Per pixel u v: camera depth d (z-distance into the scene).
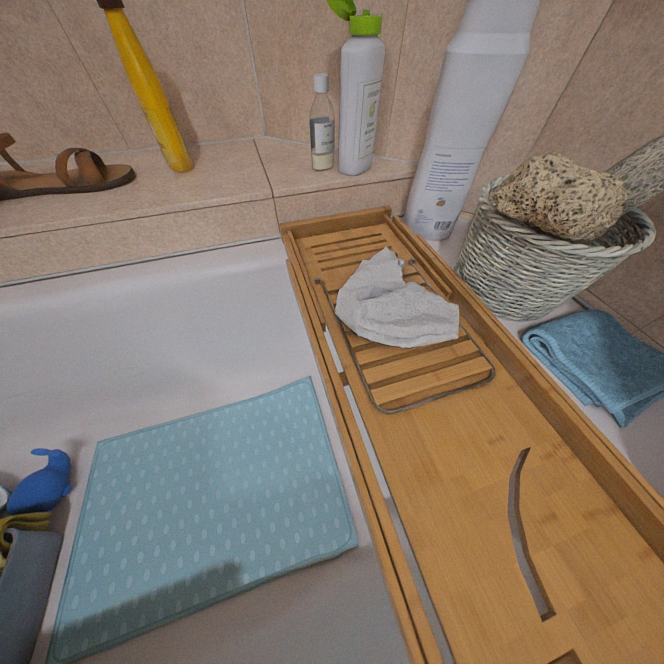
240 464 0.548
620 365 0.296
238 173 0.467
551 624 0.175
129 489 0.521
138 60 0.358
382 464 0.235
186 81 0.483
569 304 0.385
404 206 0.529
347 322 0.300
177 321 0.494
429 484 0.225
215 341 0.561
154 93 0.381
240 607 0.421
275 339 0.601
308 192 0.449
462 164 0.379
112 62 0.440
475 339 0.320
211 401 0.635
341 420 0.244
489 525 0.208
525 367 0.280
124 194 0.419
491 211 0.295
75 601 0.425
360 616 0.347
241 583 0.437
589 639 0.171
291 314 0.558
